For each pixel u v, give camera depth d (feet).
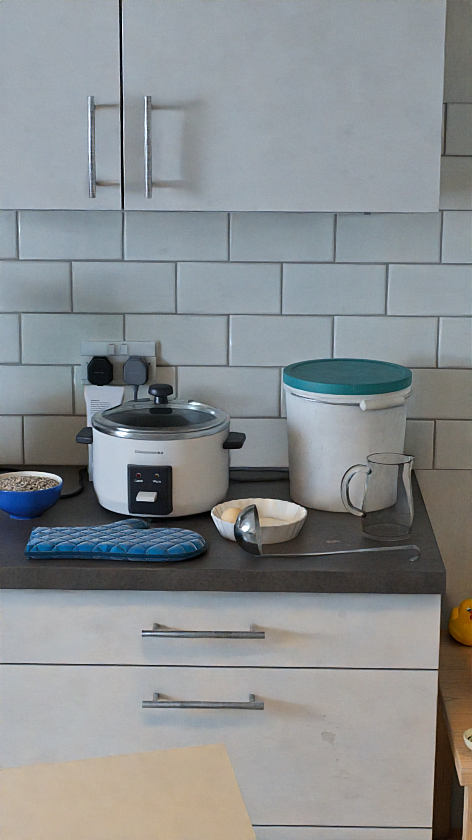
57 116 9.003
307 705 8.915
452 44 9.915
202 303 10.301
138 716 8.952
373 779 9.011
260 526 8.940
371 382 9.469
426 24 8.844
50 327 10.360
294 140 9.007
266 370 10.395
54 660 8.884
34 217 10.195
